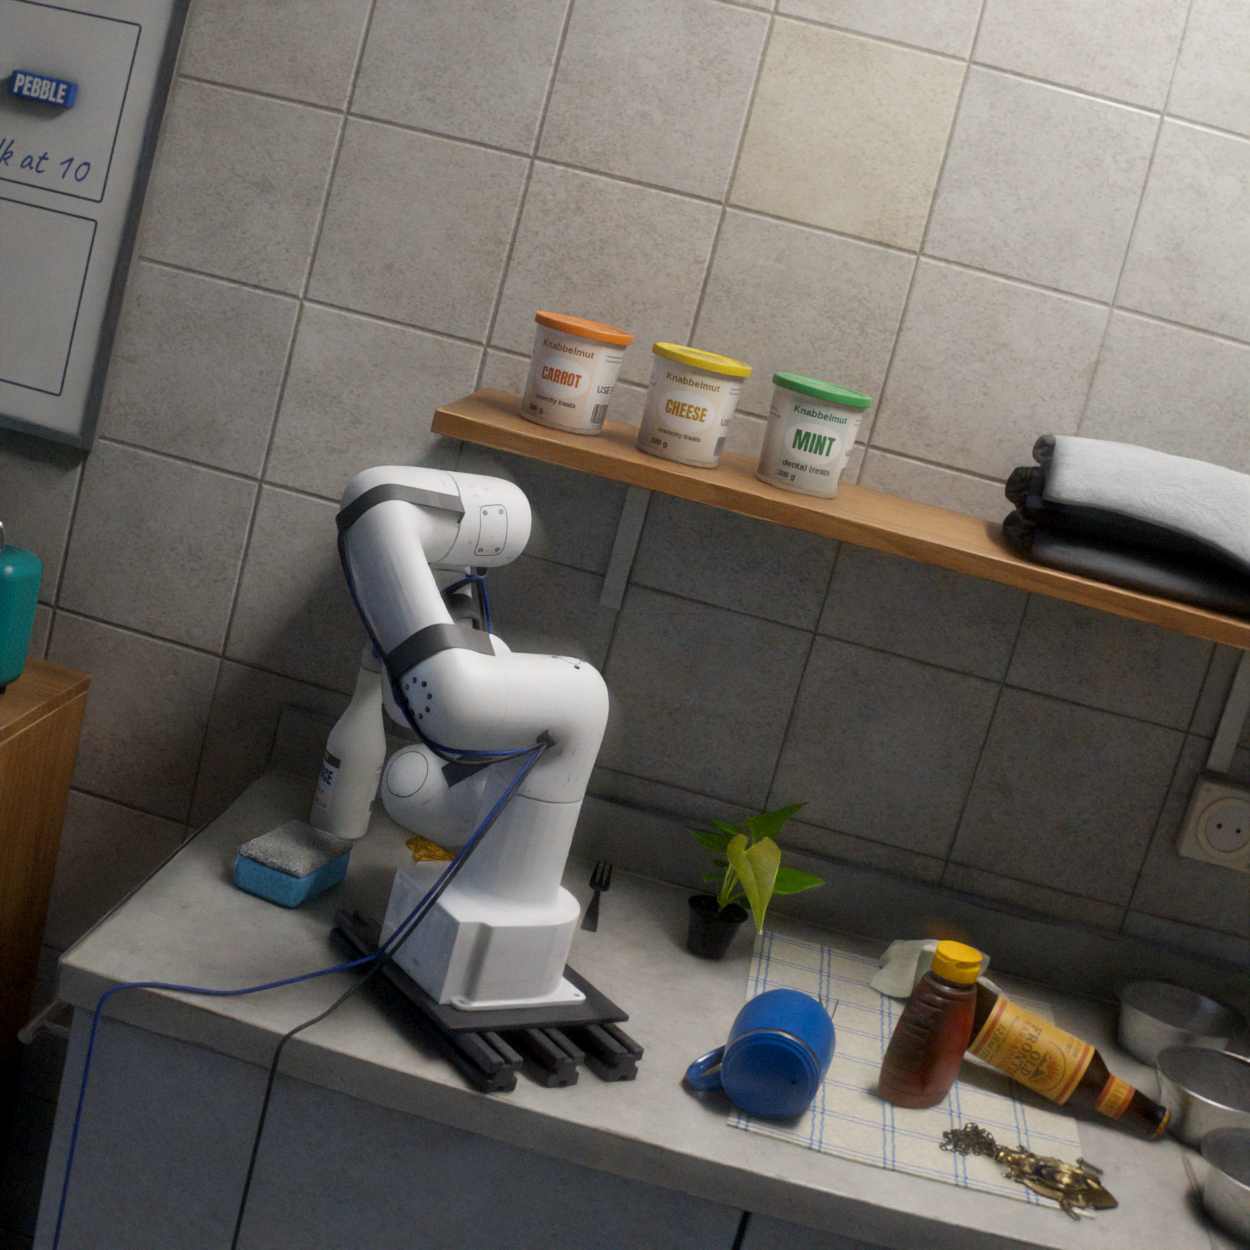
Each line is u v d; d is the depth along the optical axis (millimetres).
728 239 1933
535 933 1540
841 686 1979
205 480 2062
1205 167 1843
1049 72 1856
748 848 1999
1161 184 1853
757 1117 1521
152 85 1996
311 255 2007
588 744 1541
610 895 1949
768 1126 1511
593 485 1992
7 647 1923
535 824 1541
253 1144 1527
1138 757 1937
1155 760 1935
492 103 1953
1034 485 1714
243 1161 1531
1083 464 1686
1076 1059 1639
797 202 1916
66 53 2007
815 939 1957
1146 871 1952
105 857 2146
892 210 1902
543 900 1564
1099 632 1926
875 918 1987
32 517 2102
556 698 1515
